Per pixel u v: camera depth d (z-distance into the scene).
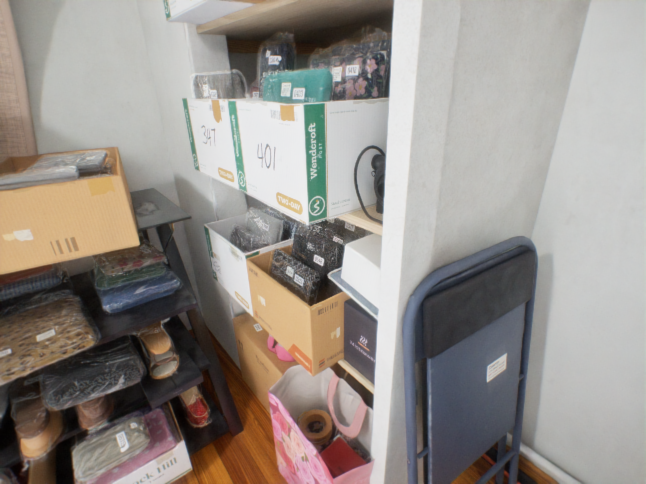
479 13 0.520
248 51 1.229
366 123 0.661
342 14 0.793
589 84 0.775
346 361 0.892
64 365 0.939
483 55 0.560
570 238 0.892
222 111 0.831
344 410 1.103
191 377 1.095
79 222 0.794
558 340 0.989
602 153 0.792
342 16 0.818
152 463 1.012
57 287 1.061
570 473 1.075
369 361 0.810
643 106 0.717
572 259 0.902
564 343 0.978
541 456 1.101
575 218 0.870
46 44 1.170
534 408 1.110
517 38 0.606
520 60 0.635
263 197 0.783
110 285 1.000
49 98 1.217
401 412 0.769
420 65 0.459
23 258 0.767
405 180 0.523
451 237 0.685
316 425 1.111
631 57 0.711
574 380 0.985
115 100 1.337
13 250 0.753
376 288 0.723
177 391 1.063
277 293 0.874
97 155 1.071
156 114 1.439
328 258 0.916
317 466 0.879
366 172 0.703
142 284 1.064
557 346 0.996
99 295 1.044
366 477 0.863
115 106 1.344
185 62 1.080
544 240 0.943
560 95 0.789
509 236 0.866
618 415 0.920
